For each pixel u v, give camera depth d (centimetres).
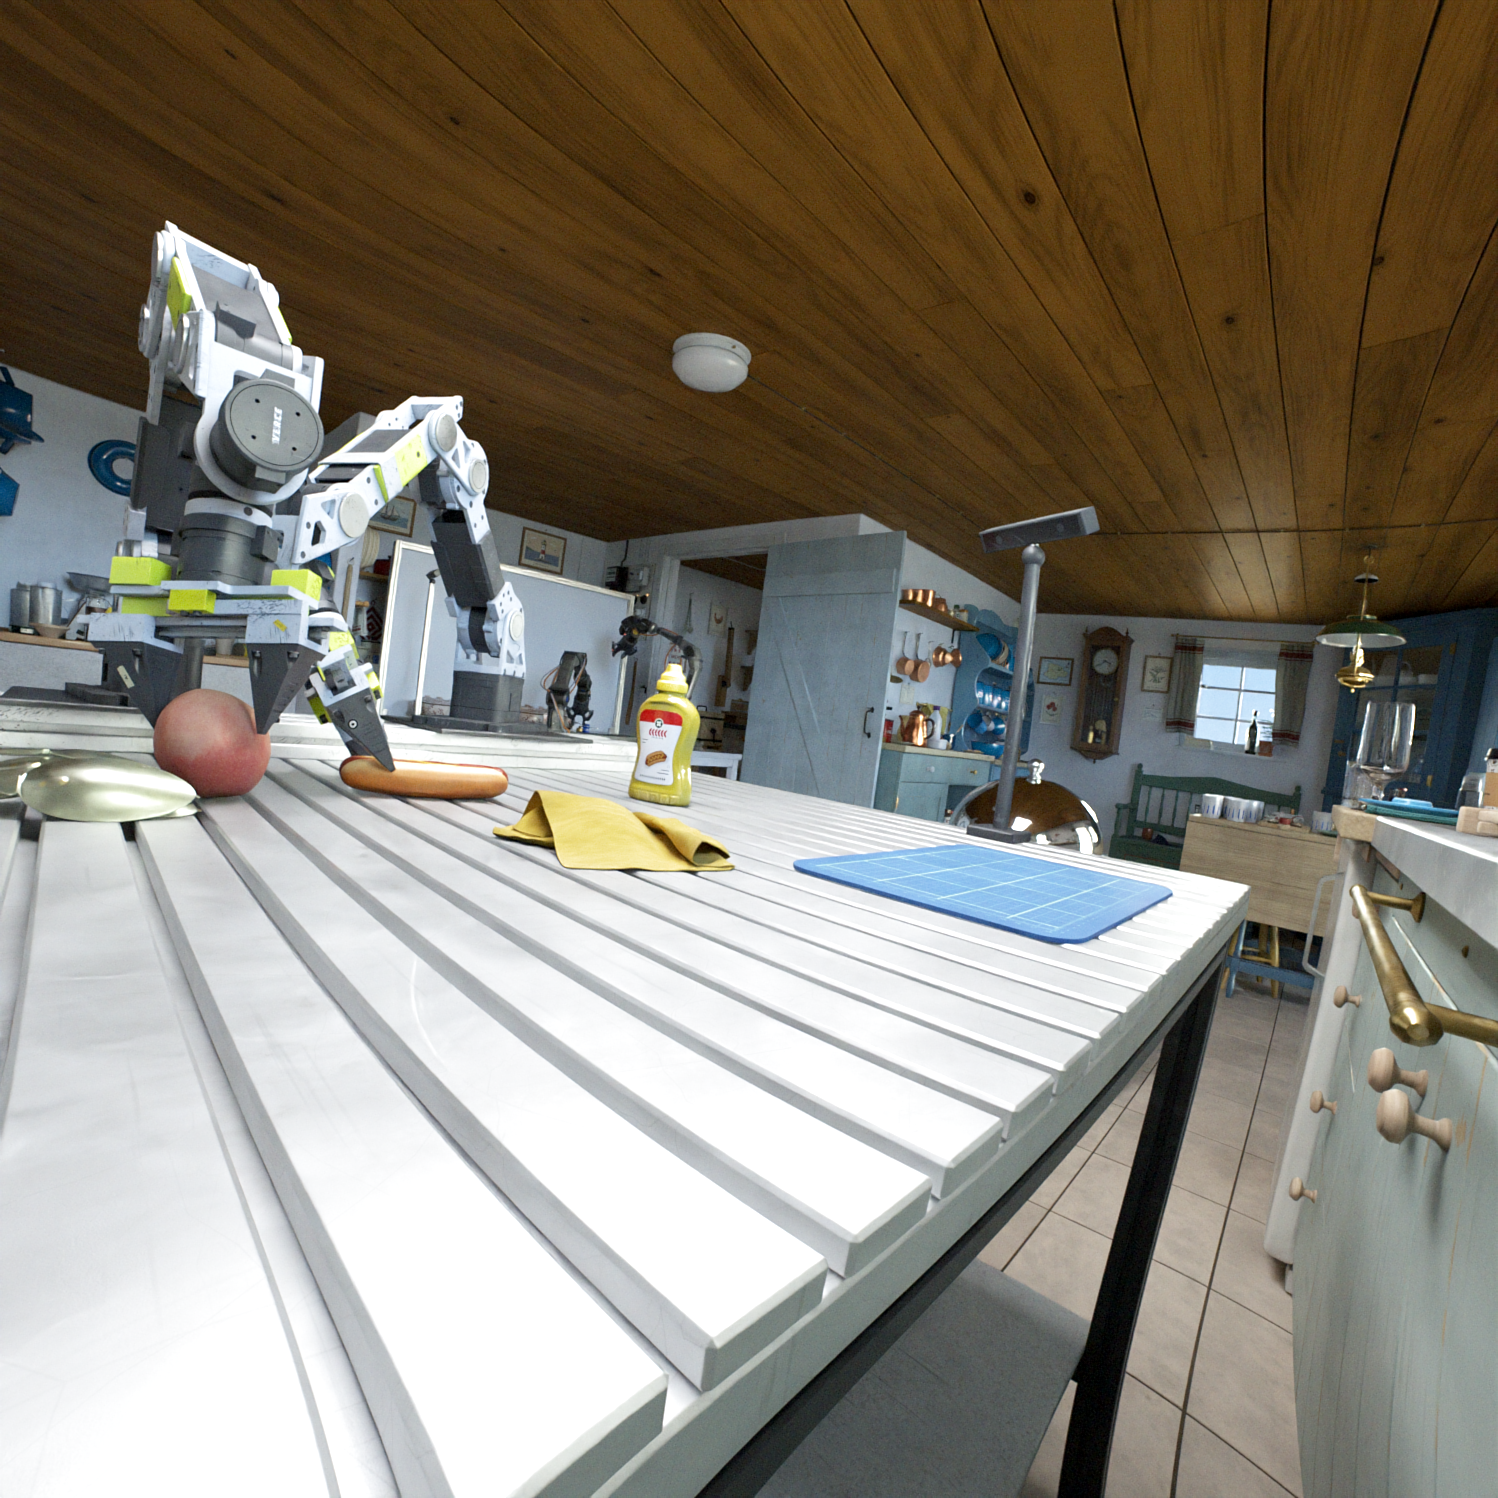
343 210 148.1
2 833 32.6
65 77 128.4
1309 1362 75.7
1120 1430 85.7
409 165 133.0
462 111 118.5
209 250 58.5
